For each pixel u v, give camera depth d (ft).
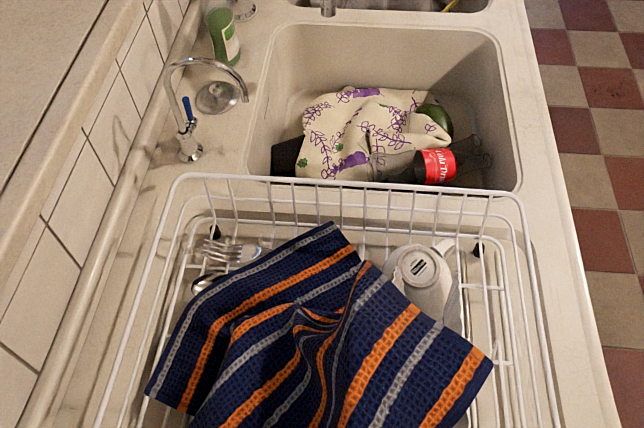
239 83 2.411
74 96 2.059
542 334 1.877
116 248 2.462
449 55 3.571
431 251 2.215
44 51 2.222
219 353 2.176
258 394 1.845
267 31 3.444
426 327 1.605
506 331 2.270
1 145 1.916
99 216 2.400
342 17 3.519
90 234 2.329
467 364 1.522
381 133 3.328
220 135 2.911
